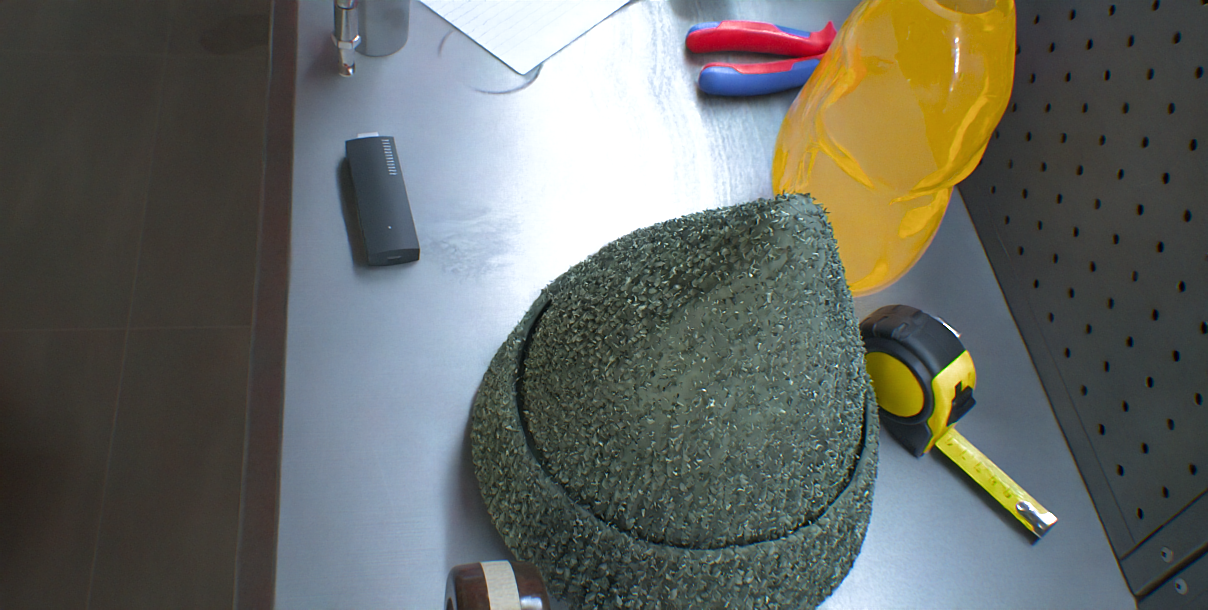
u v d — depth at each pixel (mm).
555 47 849
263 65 2157
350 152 741
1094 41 667
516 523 587
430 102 799
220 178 1977
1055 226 703
